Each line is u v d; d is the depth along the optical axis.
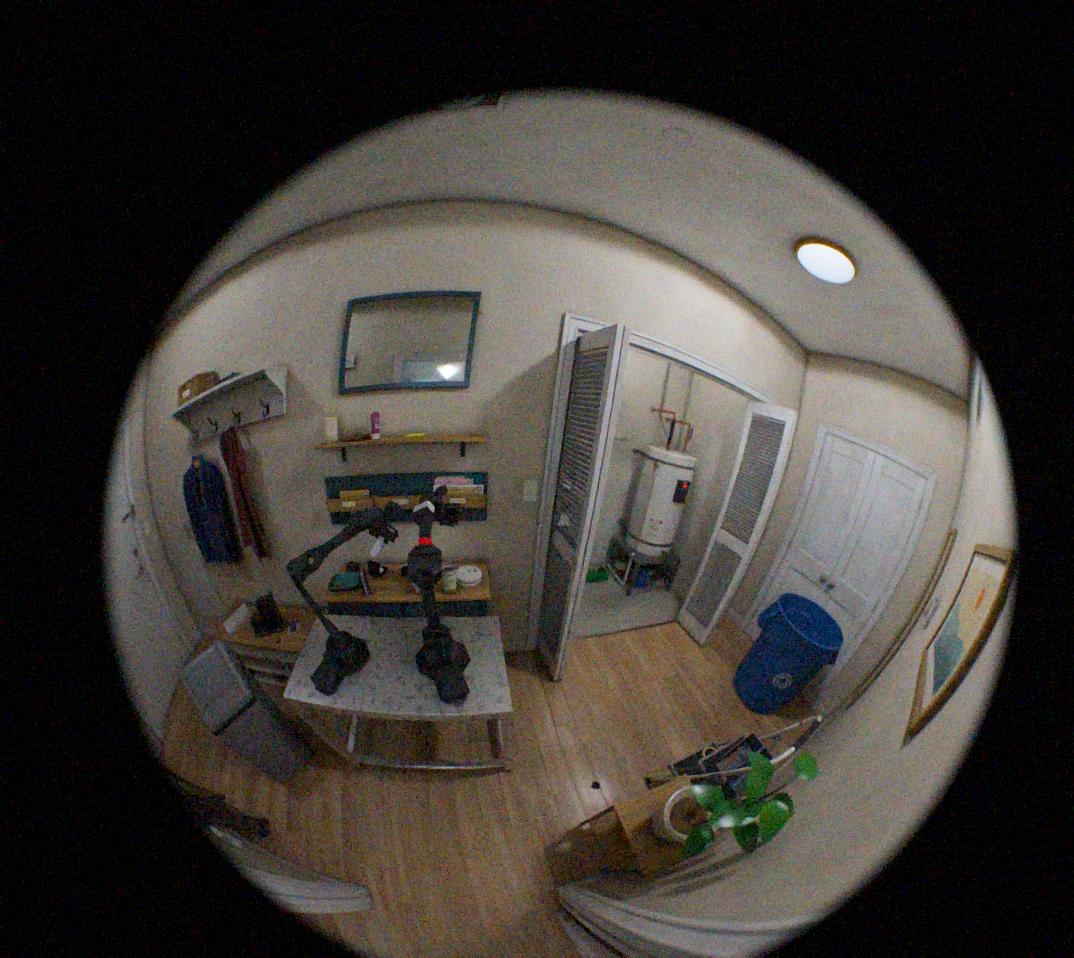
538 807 0.994
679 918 0.109
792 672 1.294
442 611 1.221
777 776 0.914
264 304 0.423
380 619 1.054
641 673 1.889
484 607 1.289
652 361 2.194
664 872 0.417
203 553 0.762
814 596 1.644
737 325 1.179
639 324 1.099
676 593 2.847
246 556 0.994
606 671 1.885
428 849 0.659
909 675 0.305
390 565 1.329
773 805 0.264
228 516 0.824
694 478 2.534
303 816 0.491
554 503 1.509
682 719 1.533
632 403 2.366
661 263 0.917
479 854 0.706
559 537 1.480
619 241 0.820
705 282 1.002
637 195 0.472
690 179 0.274
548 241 0.775
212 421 0.554
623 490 2.802
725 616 2.580
